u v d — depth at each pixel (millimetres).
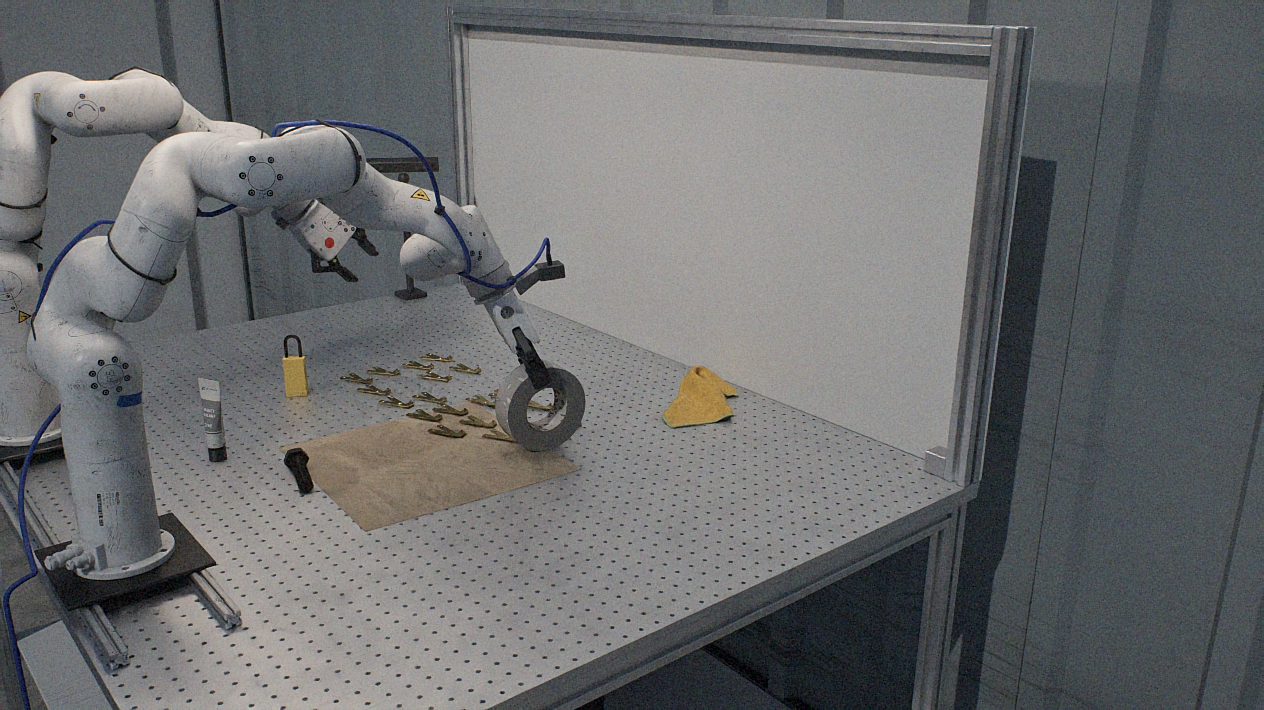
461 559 1480
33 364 1362
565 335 2424
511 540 1532
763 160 1952
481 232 1615
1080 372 1779
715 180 2059
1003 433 1948
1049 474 1873
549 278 1745
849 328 1873
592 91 2298
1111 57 1636
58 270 1378
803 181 1888
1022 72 1512
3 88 3933
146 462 1389
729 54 1965
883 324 1813
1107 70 1667
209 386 1743
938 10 1876
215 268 4599
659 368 2220
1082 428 1797
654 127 2166
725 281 2094
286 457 1732
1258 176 1539
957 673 2142
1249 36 1511
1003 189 1555
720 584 1423
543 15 2313
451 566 1462
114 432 1334
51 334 1339
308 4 3744
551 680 1228
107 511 1358
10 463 1763
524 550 1508
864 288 1829
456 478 1720
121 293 1312
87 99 1639
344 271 2145
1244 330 1595
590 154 2348
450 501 1643
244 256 4646
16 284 1697
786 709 2119
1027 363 1882
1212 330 1631
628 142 2239
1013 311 1883
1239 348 1606
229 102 4442
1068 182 1758
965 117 1614
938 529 1703
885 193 1756
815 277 1911
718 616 1392
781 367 2022
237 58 4317
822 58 1801
